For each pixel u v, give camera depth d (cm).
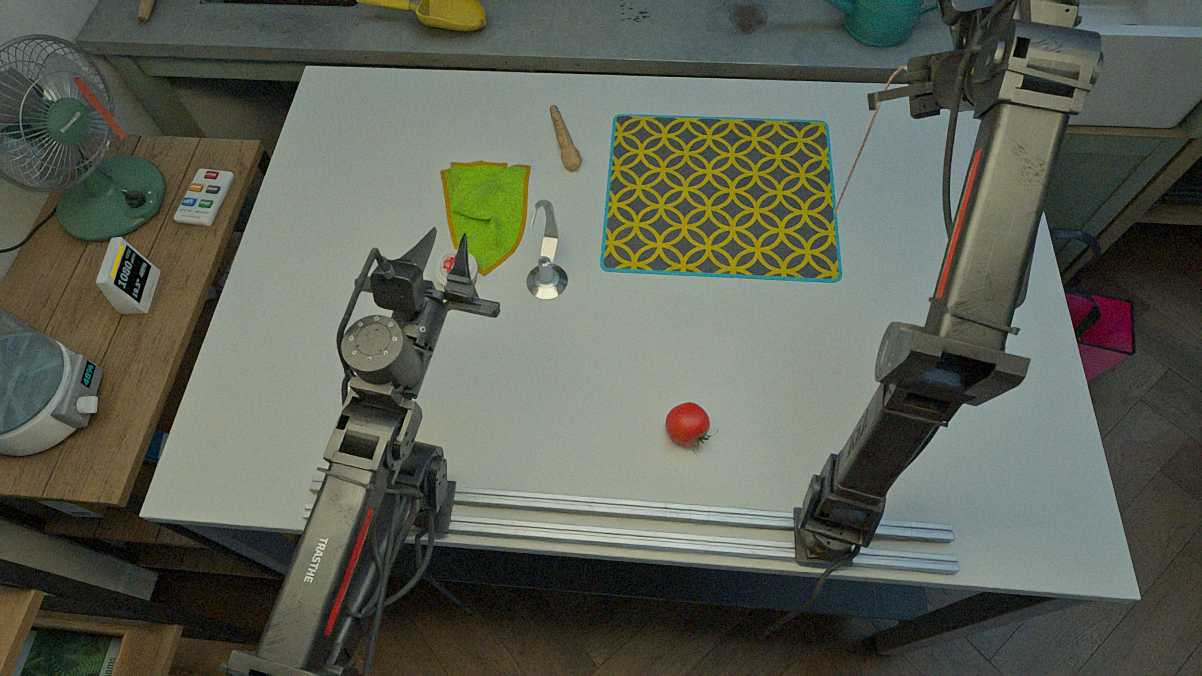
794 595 156.6
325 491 72.9
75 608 141.2
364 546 74.3
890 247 118.0
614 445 104.4
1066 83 54.8
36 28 142.1
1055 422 103.1
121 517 145.8
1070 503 97.8
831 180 124.5
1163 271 216.5
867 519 82.9
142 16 149.4
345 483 73.1
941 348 57.4
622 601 179.9
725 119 131.9
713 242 119.6
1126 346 176.3
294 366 112.5
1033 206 56.2
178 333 127.7
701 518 97.0
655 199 124.2
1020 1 59.4
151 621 140.6
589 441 104.8
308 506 100.1
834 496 82.2
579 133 132.2
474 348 112.7
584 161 129.1
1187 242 220.8
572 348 111.9
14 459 118.0
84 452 118.0
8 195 138.4
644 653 174.2
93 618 137.9
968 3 67.6
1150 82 148.0
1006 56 56.6
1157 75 146.4
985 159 57.1
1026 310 111.6
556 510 99.6
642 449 103.9
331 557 70.2
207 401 110.4
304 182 129.6
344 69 142.5
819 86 135.0
